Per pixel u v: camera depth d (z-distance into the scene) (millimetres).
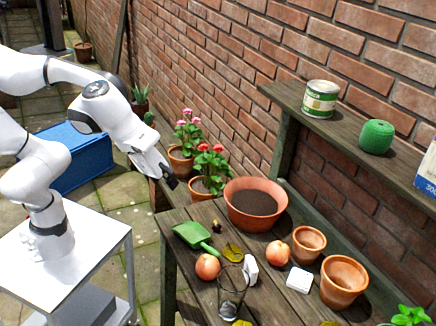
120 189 2748
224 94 1875
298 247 1173
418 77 934
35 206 1146
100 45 4428
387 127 905
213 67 1918
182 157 2119
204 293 1104
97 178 2837
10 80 924
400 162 911
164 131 2595
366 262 1137
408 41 939
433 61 896
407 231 1054
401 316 869
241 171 1874
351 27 1094
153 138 905
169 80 2548
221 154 2036
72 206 1514
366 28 1040
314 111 1070
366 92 1092
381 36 1002
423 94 929
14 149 1111
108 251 1335
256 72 1586
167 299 1580
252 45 1566
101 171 2887
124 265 2170
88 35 5006
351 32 1093
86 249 1334
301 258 1198
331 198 1311
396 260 1114
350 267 1109
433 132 926
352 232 1247
